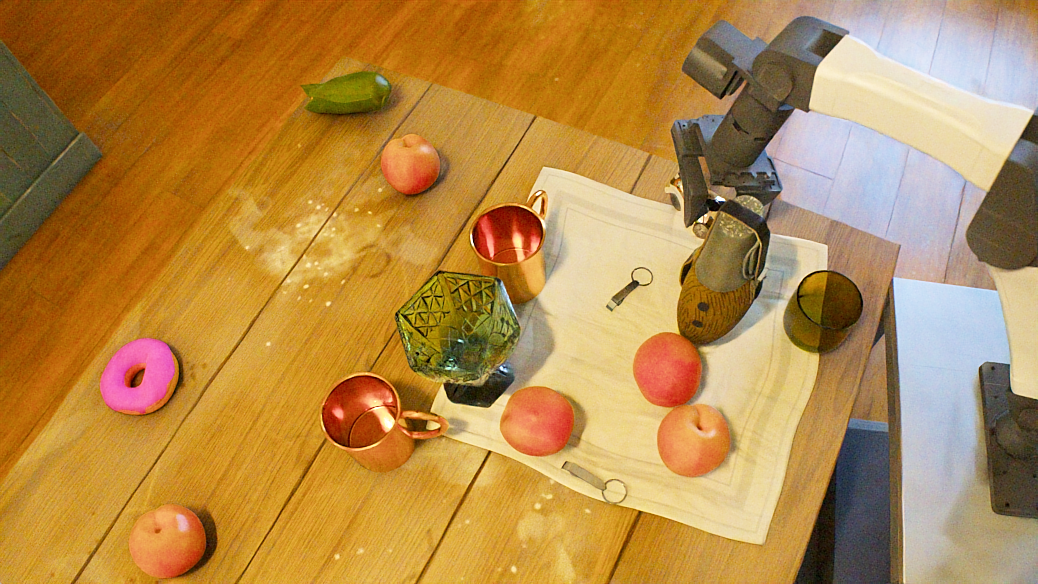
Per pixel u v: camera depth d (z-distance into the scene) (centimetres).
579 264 90.9
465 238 94.0
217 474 80.4
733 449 78.1
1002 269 61.1
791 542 72.8
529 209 83.1
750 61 68.6
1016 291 62.6
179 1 252.5
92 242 199.3
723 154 77.8
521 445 74.5
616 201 95.1
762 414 79.8
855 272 87.9
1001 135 53.5
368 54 228.5
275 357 87.4
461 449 80.3
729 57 69.1
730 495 75.7
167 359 84.5
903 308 90.9
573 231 93.3
